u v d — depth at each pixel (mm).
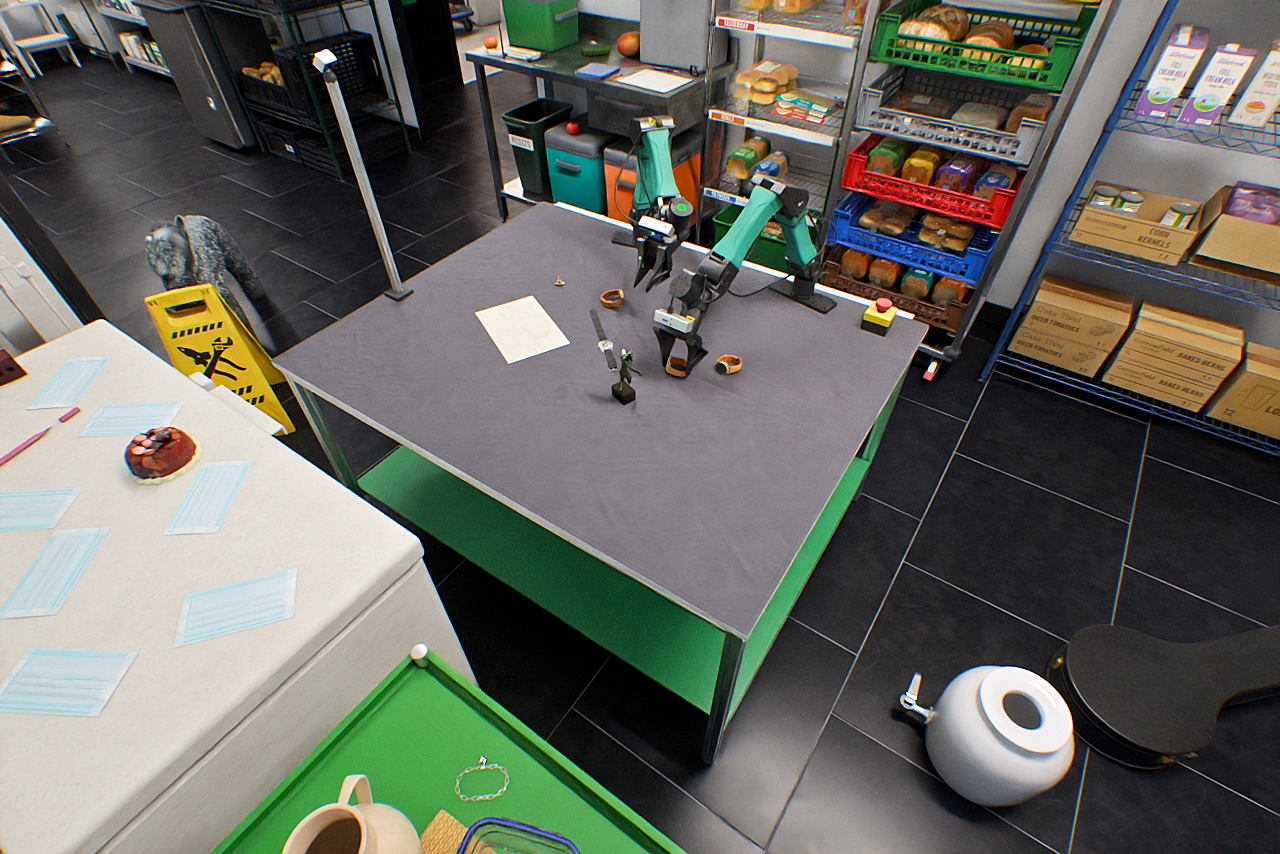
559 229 2122
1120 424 2529
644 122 1649
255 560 1086
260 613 1014
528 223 2154
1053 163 2506
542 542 1869
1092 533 2157
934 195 2290
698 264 1959
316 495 1186
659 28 2821
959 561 2081
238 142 4462
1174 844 1518
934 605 1969
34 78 5707
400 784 874
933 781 1618
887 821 1556
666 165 1671
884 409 1937
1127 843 1520
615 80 2775
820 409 1493
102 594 1041
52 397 1382
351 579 1058
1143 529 2168
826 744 1683
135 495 1189
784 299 1820
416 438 1433
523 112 3453
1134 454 2413
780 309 1785
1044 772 1403
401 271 3377
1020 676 1499
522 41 3151
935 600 1981
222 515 1154
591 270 1937
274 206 3926
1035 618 1936
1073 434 2491
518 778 879
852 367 1602
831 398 1520
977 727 1458
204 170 4313
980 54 1974
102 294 3237
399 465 2087
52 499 1180
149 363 1467
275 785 1067
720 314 1769
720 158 3255
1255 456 2402
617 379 1574
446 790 869
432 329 1727
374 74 4216
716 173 3299
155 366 1460
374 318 1765
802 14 2482
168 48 4196
